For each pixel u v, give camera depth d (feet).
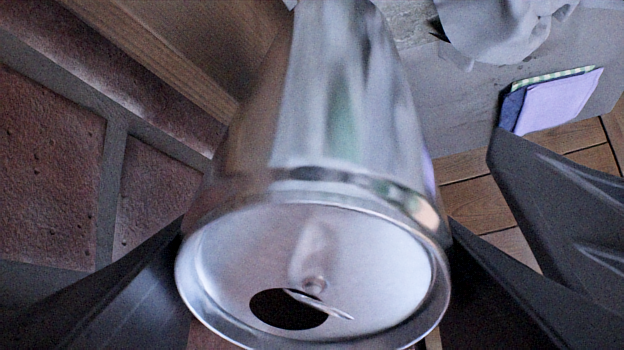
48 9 0.396
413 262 0.230
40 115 0.370
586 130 2.274
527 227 0.283
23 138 0.344
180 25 0.494
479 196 2.434
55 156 0.381
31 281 0.318
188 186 0.603
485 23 0.903
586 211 0.291
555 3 0.851
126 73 0.519
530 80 1.462
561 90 1.515
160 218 0.522
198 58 0.522
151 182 0.523
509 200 0.297
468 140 1.996
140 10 0.416
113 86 0.489
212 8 0.596
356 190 0.197
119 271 0.199
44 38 0.386
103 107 0.473
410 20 1.096
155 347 0.215
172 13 0.481
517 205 0.289
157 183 0.535
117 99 0.498
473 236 0.249
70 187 0.392
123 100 0.507
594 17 1.108
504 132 0.322
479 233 2.360
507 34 0.868
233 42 0.644
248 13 0.741
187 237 0.209
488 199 2.405
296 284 0.251
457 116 1.724
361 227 0.215
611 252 0.260
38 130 0.365
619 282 0.261
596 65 1.396
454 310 0.248
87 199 0.412
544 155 0.311
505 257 0.216
